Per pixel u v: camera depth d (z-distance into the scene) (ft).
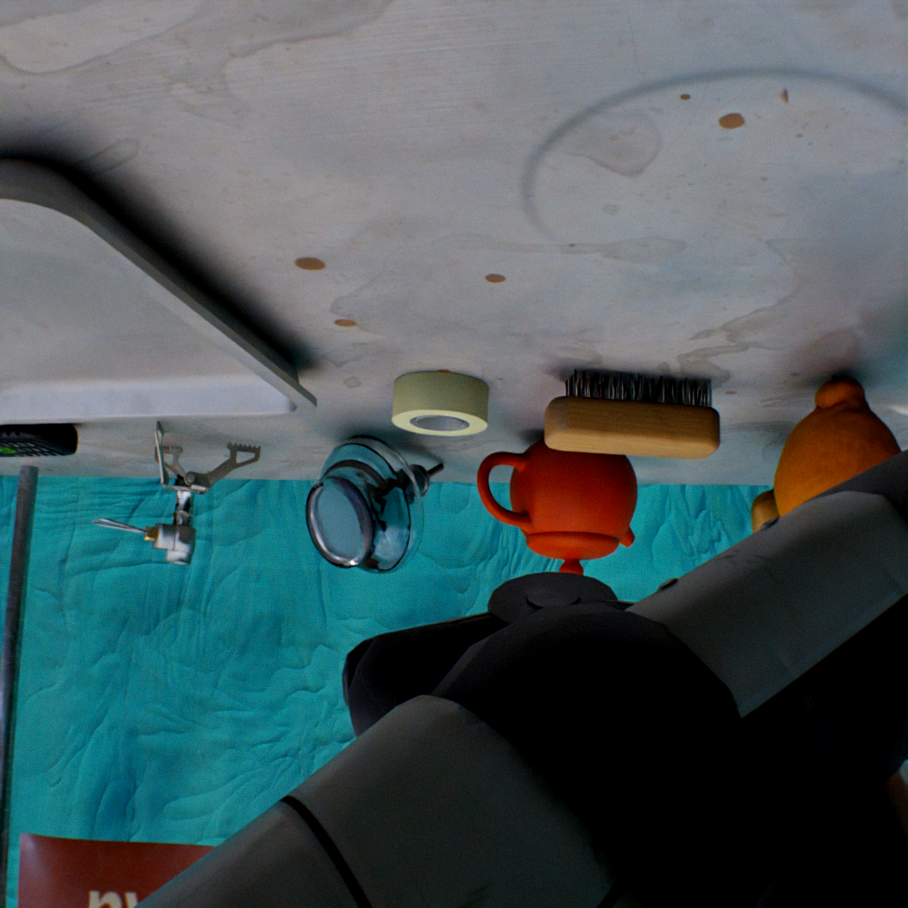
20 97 0.913
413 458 2.419
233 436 2.298
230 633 3.783
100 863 3.459
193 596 3.847
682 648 0.251
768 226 1.104
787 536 0.292
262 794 3.644
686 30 0.775
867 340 1.432
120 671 3.861
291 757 3.666
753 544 0.295
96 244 1.068
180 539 2.259
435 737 0.227
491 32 0.800
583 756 0.220
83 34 0.815
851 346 1.463
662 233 1.146
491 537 3.666
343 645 3.686
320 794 0.223
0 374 1.842
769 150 0.944
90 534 3.984
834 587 0.272
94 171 1.063
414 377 1.737
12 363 1.767
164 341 1.606
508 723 0.231
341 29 0.806
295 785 3.651
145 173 1.066
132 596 3.872
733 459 2.235
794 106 0.865
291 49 0.836
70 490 4.055
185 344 1.617
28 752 3.897
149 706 3.817
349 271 1.316
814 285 1.254
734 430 1.988
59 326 1.552
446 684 0.264
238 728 3.737
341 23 0.798
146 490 3.971
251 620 3.780
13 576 2.752
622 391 1.775
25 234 1.205
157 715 3.802
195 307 1.268
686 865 0.217
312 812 0.216
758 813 0.232
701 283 1.280
